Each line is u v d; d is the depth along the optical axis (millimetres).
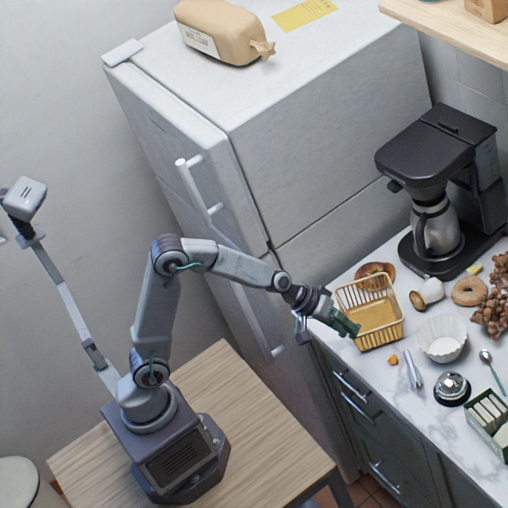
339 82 2068
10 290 2665
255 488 2055
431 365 2054
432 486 2263
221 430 2136
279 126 2020
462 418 1936
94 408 3076
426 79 2238
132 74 2209
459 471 1873
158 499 2064
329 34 2129
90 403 3055
